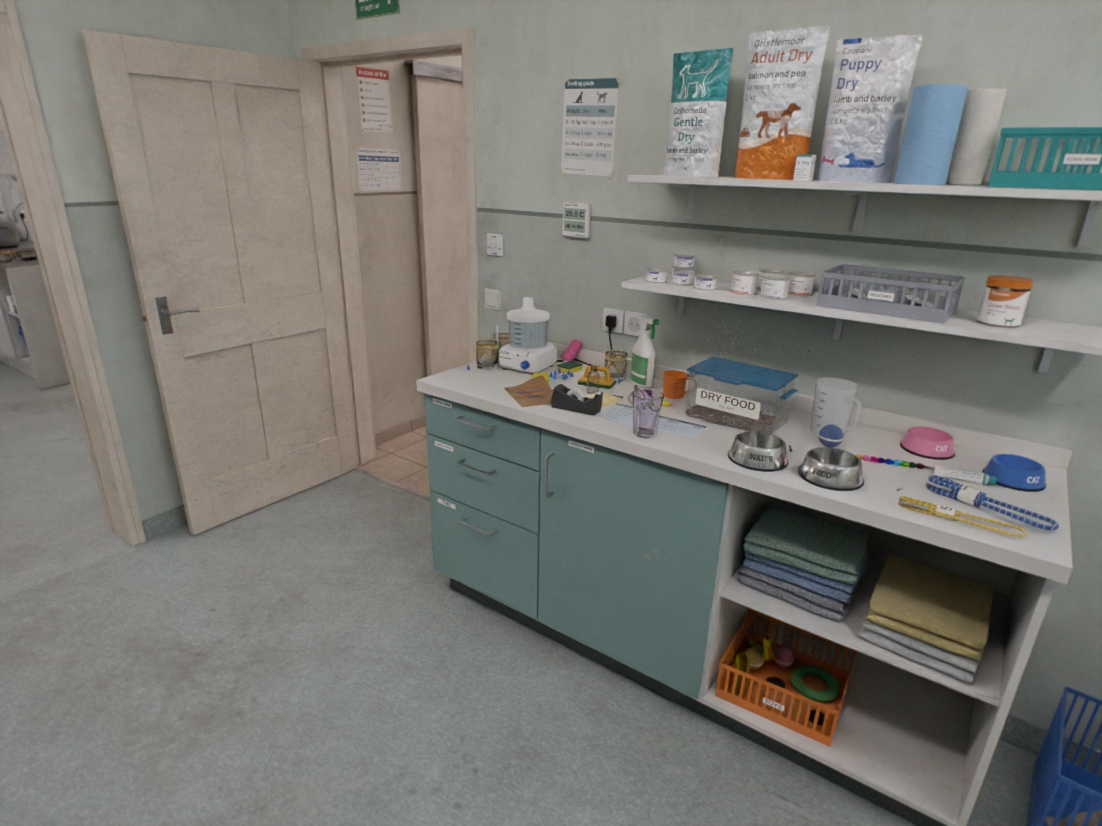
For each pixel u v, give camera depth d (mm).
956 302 1647
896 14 1616
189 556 2785
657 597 1913
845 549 1717
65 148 2335
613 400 2062
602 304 2361
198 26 2593
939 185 1493
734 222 1998
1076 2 1425
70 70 2295
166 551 2816
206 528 2964
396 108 3451
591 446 1894
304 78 2821
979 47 1542
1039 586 1375
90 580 2616
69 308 2472
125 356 2654
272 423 3102
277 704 2046
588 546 2016
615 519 1921
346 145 3112
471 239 2618
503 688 2126
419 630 2378
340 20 2709
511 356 2312
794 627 2075
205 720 1983
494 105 2386
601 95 2128
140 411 2751
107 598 2513
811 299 1802
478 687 2128
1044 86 1495
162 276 2562
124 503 2782
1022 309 1509
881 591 1651
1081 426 1638
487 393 2125
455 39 2387
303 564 2747
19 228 5535
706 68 1780
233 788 1772
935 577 1708
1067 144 1481
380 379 3797
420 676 2168
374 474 3530
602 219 2260
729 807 1749
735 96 1891
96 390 2593
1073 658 1799
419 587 2616
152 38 2474
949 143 1472
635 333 2303
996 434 1752
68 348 2603
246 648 2274
